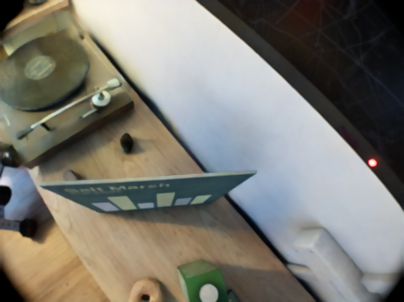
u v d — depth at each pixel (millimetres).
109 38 661
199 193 425
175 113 600
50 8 693
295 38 154
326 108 169
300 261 530
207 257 544
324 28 133
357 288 336
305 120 277
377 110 136
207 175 301
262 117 339
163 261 519
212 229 575
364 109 144
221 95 388
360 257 336
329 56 142
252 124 368
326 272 361
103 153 595
